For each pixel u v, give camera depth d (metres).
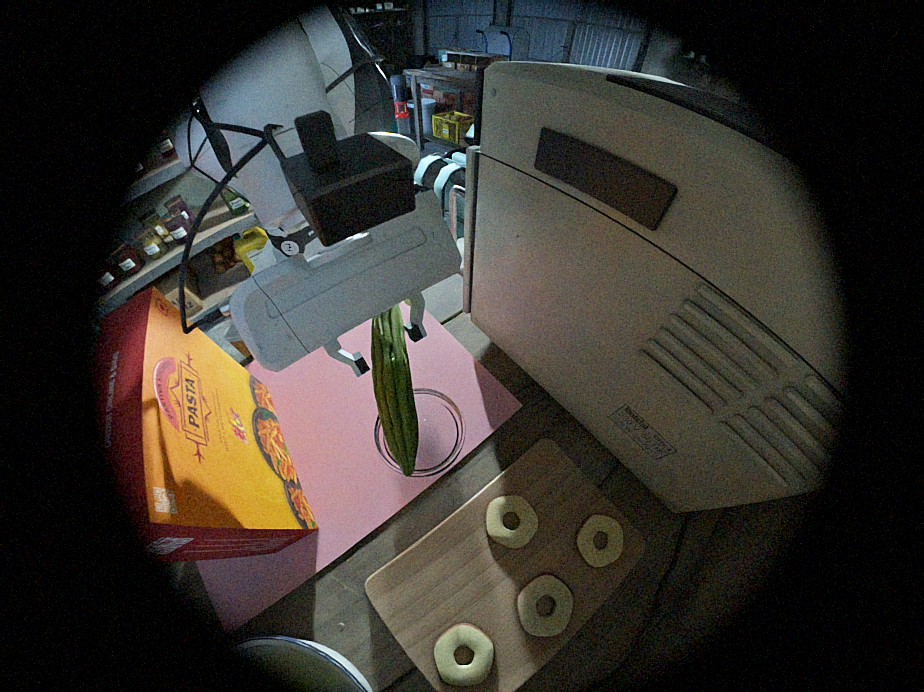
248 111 0.125
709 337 0.157
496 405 0.366
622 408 0.263
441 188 1.218
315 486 0.301
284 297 0.192
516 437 0.346
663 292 0.169
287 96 0.131
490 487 0.298
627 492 0.309
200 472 0.153
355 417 0.350
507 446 0.339
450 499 0.304
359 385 0.374
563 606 0.228
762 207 0.099
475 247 0.308
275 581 0.240
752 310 0.127
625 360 0.228
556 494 0.294
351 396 0.365
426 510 0.296
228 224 1.125
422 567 0.251
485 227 0.273
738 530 0.263
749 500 0.184
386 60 5.497
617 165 0.142
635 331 0.204
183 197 1.174
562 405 0.351
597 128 0.139
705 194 0.117
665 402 0.215
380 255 0.222
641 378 0.224
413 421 0.241
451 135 2.465
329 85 0.191
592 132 0.143
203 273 1.454
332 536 0.273
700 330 0.160
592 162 0.152
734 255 0.122
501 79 0.160
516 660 0.205
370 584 0.239
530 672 0.198
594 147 0.146
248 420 0.261
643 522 0.289
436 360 0.400
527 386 0.387
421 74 1.979
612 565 0.252
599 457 0.333
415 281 0.243
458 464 0.326
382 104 0.222
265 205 0.157
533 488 0.298
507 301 0.319
